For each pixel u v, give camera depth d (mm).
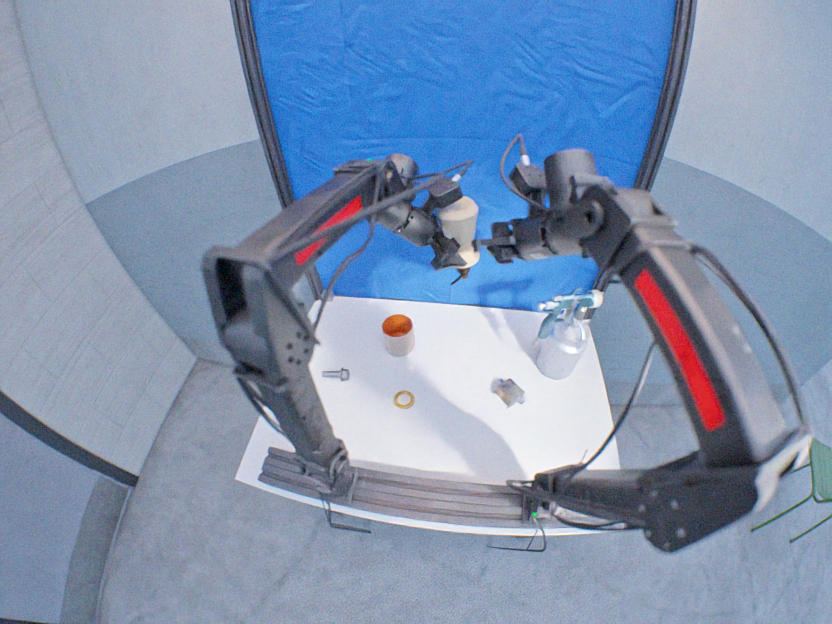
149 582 733
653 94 335
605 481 236
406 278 814
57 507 537
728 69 252
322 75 422
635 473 216
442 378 692
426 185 220
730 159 406
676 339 152
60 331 705
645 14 224
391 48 379
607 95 369
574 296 504
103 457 896
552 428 590
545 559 925
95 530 715
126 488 1003
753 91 251
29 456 463
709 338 125
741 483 81
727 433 106
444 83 420
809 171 282
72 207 674
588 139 445
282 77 423
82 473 743
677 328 150
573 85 376
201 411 1421
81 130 473
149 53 356
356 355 746
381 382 690
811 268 474
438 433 601
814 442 564
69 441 702
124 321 1091
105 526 788
